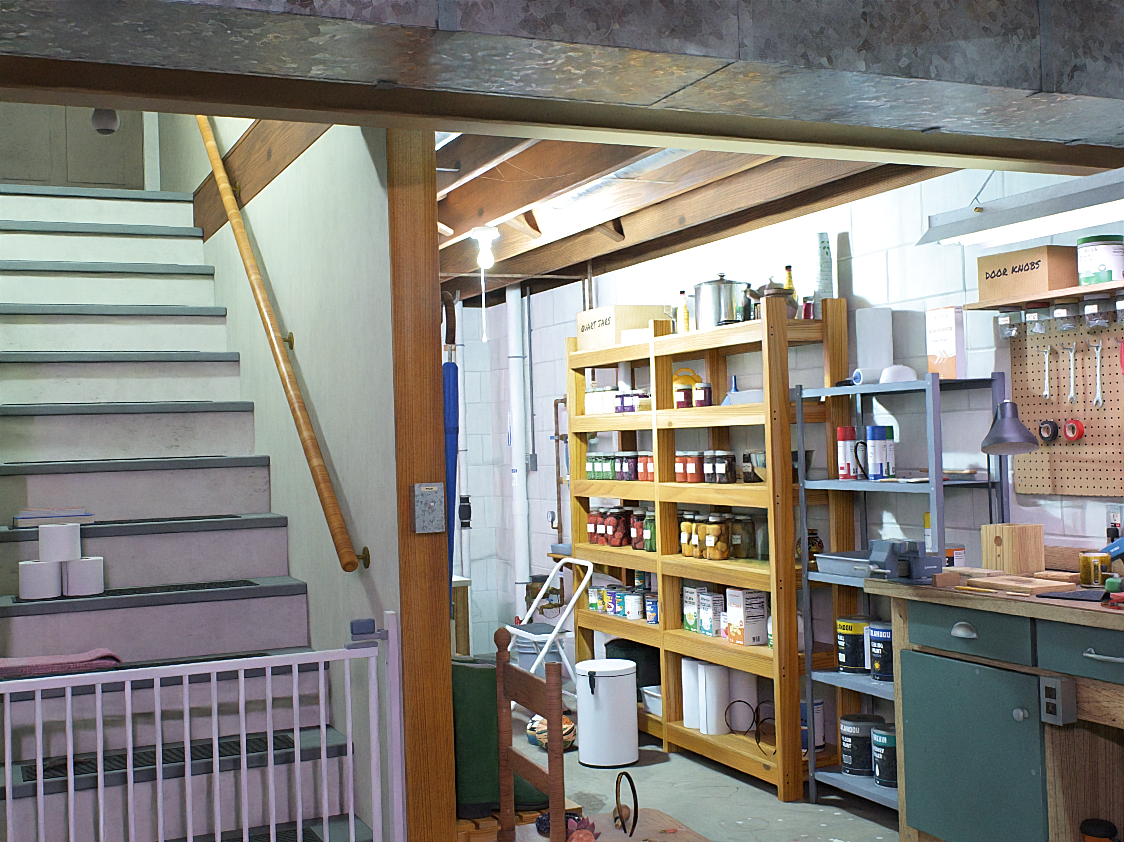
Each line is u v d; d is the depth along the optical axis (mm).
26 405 4305
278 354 3832
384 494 3188
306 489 3924
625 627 5965
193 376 4780
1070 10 2582
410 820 3060
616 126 2929
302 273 3909
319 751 3455
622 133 2886
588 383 7145
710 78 2379
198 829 3348
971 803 3622
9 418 4304
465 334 8435
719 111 2632
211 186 5299
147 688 3537
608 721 5396
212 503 4325
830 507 4978
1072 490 3995
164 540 4028
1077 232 3988
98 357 4626
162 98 2485
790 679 4853
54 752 3438
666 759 5522
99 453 4414
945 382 4428
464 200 5490
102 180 6542
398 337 3082
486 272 7534
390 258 3087
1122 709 3162
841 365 4986
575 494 6425
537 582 7559
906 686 3863
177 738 3565
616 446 6854
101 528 3933
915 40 2422
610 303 6882
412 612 3077
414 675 3074
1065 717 3278
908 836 3897
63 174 6475
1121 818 3490
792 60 2315
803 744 5029
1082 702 3276
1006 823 3500
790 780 4841
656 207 5672
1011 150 3393
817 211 5400
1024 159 3347
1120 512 3795
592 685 5400
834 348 4975
